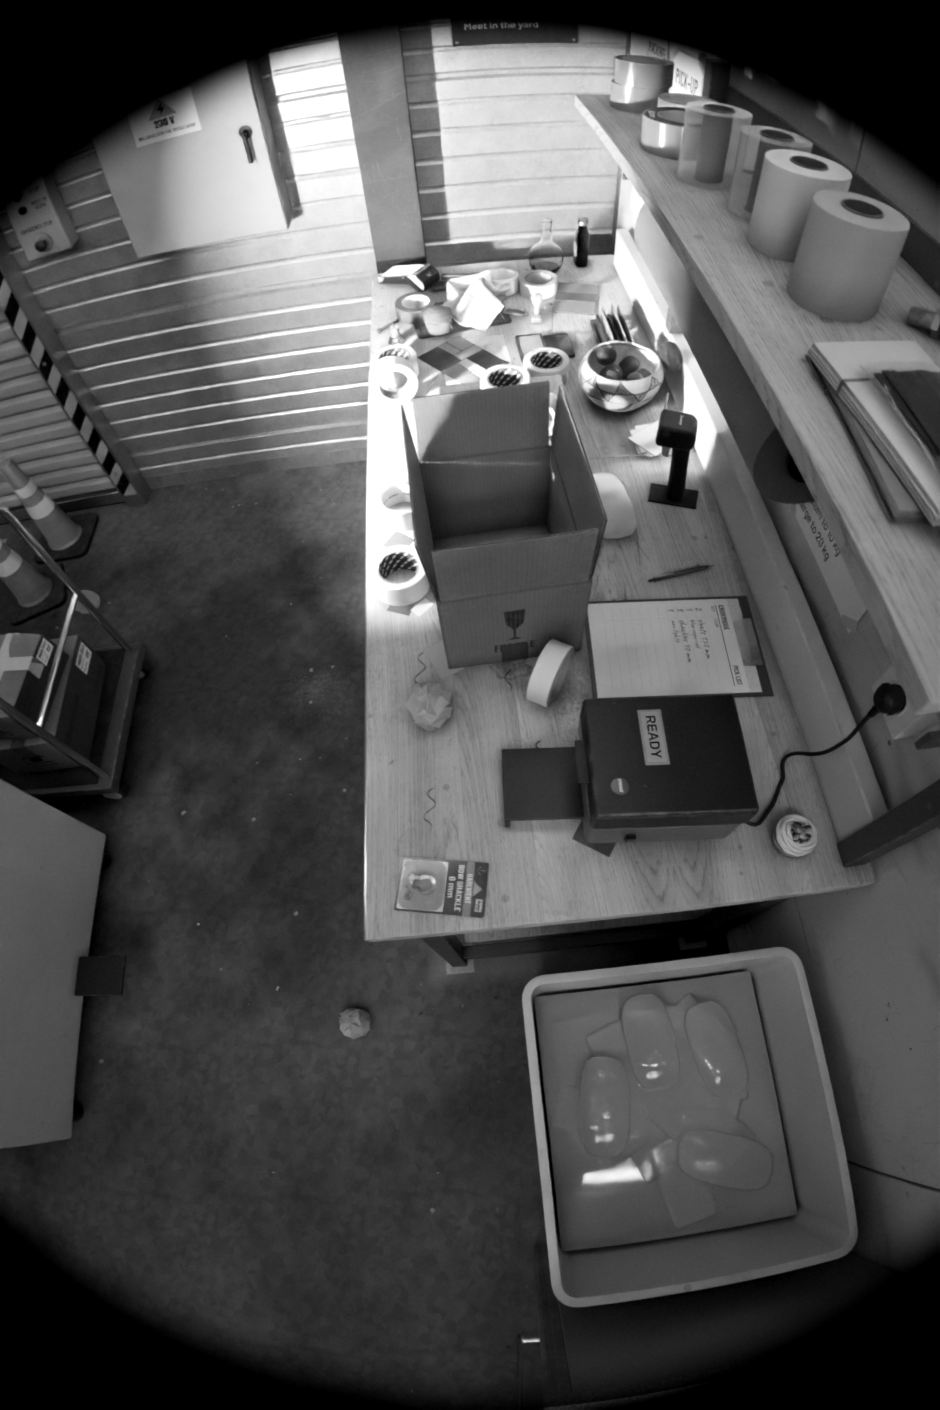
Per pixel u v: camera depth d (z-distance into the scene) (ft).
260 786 6.614
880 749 2.961
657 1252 3.302
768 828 3.170
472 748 3.462
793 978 3.587
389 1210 4.767
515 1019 5.447
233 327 6.924
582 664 3.684
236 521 8.491
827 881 3.025
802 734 3.405
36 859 4.988
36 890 4.934
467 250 6.426
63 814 5.429
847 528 1.453
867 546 1.418
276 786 6.605
